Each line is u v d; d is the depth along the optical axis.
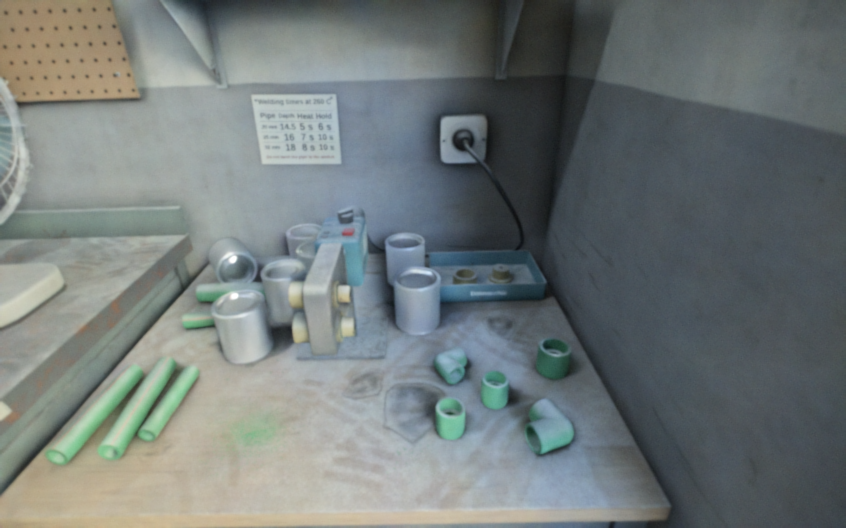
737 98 0.376
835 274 0.292
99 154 0.863
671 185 0.476
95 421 0.518
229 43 0.772
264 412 0.543
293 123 0.832
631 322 0.572
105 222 0.893
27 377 0.530
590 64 0.682
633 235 0.561
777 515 0.345
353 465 0.472
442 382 0.581
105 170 0.878
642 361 0.546
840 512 0.293
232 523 0.434
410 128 0.839
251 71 0.793
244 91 0.809
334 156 0.860
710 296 0.417
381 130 0.841
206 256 0.967
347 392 0.570
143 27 0.761
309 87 0.805
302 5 0.745
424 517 0.428
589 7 0.680
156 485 0.457
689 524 0.458
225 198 0.905
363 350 0.637
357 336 0.668
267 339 0.639
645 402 0.541
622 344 0.598
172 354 0.651
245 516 0.429
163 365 0.593
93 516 0.430
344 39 0.769
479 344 0.651
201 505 0.436
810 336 0.312
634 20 0.545
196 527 0.462
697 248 0.434
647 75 0.518
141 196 0.903
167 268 0.835
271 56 0.781
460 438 0.499
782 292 0.335
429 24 0.758
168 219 0.889
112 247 0.862
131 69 0.773
